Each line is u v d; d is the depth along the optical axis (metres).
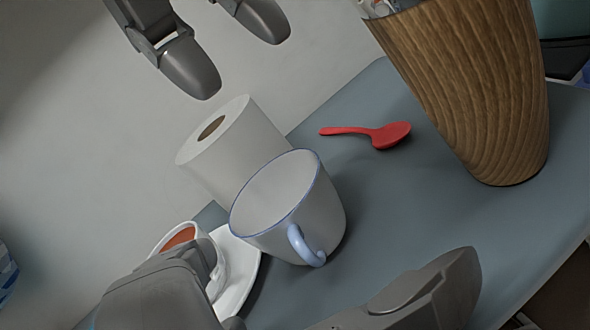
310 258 0.194
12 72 0.341
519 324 0.840
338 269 0.241
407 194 0.252
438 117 0.177
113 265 0.474
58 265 0.444
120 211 0.450
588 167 0.169
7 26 0.321
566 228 0.157
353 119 0.390
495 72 0.140
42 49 0.345
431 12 0.126
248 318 0.260
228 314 0.256
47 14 0.334
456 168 0.238
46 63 0.353
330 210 0.231
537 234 0.165
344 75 0.485
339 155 0.353
